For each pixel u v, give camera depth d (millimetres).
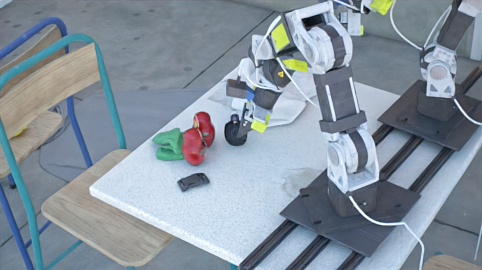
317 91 1382
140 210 1523
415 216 1465
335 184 1417
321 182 1524
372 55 3391
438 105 1642
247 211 1504
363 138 1368
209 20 3743
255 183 1573
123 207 1546
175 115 3070
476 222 2479
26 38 1963
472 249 2379
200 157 1605
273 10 3796
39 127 2274
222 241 1438
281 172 1598
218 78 3297
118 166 1643
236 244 1430
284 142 1683
